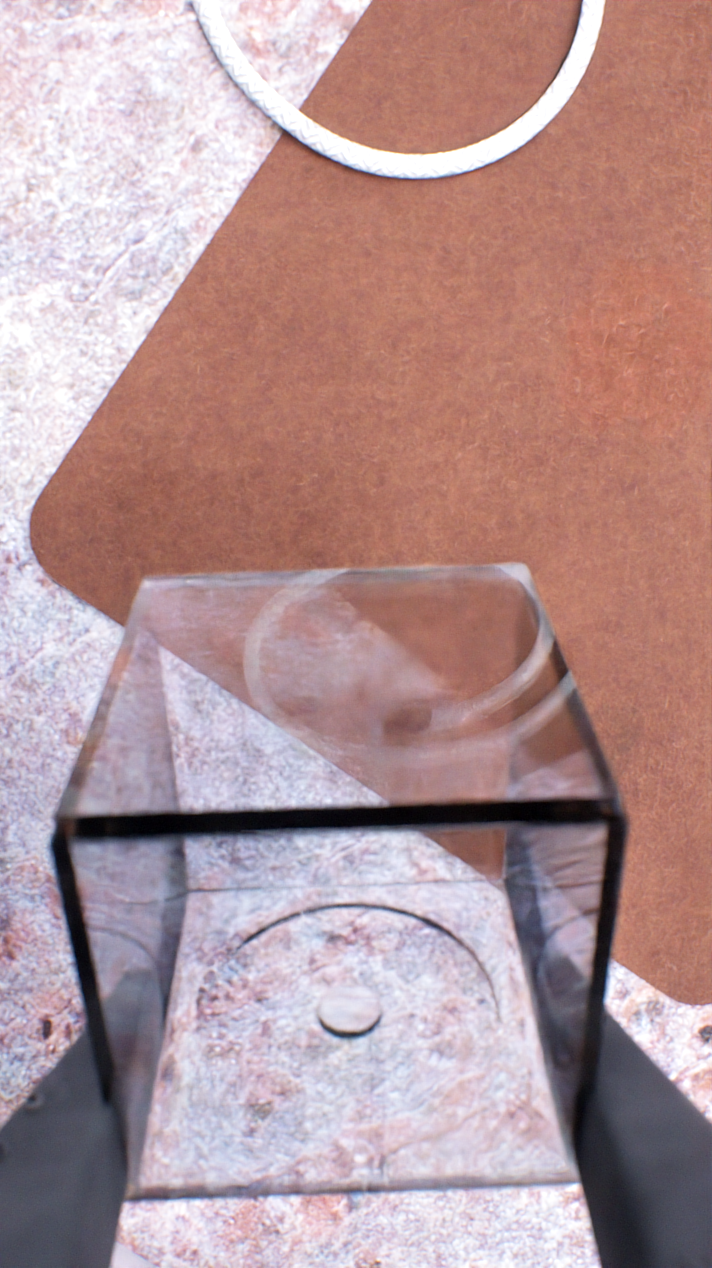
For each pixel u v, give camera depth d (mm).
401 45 303
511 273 312
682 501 322
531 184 309
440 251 311
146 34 304
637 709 329
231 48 299
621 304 314
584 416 318
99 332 313
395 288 311
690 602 326
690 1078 348
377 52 303
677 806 333
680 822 334
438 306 312
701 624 327
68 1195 141
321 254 309
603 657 327
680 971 339
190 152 308
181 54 305
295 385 313
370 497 318
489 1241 352
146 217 310
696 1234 133
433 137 307
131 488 315
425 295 312
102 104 306
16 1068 338
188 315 310
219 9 304
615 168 310
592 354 316
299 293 310
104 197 309
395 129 306
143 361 311
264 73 307
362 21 302
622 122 308
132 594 318
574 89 307
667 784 332
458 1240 351
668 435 319
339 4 305
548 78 306
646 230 312
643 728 330
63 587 321
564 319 314
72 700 325
